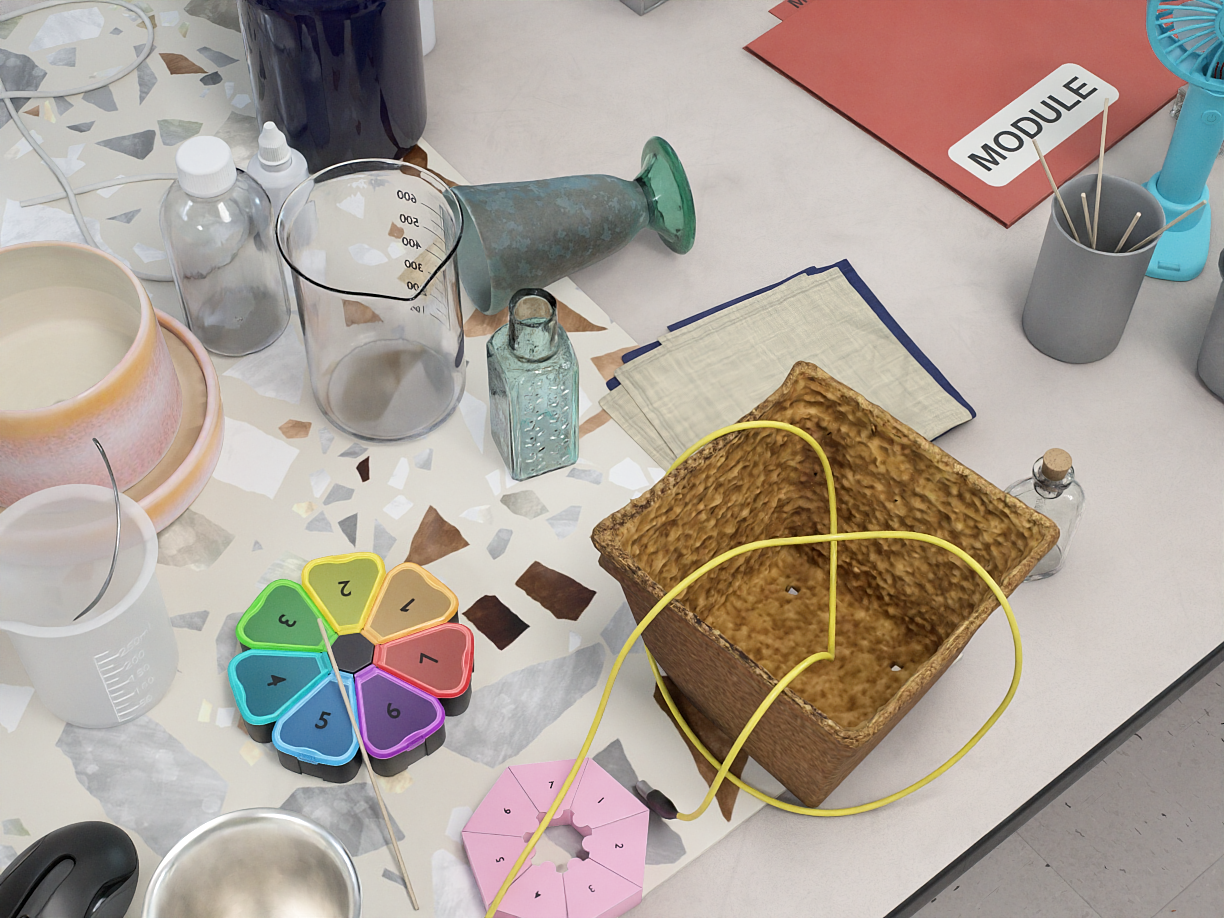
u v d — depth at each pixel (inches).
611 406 41.12
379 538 39.00
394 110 44.10
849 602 38.03
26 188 45.01
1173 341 42.70
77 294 39.91
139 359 36.93
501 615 37.90
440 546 38.90
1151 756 72.08
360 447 40.43
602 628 37.75
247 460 40.18
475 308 42.88
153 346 37.52
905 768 36.06
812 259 44.09
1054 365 42.22
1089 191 40.90
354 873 30.12
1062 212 41.09
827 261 44.06
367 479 39.92
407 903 34.15
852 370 41.61
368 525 39.20
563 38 48.71
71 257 38.85
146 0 49.23
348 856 30.29
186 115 46.62
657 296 43.33
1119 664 37.53
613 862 33.96
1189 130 41.98
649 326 42.77
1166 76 47.86
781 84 47.75
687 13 49.37
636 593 33.45
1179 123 42.25
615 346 42.25
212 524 39.16
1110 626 38.06
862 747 31.74
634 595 34.14
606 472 40.11
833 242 44.43
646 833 34.31
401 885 34.36
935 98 47.25
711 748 36.14
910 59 48.12
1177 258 43.77
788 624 37.71
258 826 30.83
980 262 44.10
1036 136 46.46
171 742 36.07
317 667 36.12
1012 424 41.19
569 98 47.33
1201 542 39.35
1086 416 41.35
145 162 45.60
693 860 34.86
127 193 44.96
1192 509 39.86
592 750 36.09
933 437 40.17
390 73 43.17
